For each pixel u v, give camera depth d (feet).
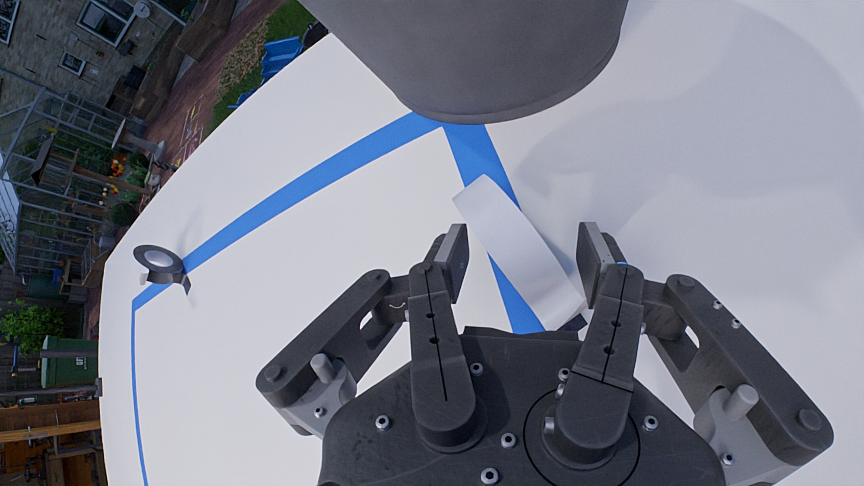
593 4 0.410
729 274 0.458
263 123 1.239
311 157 1.013
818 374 0.331
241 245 1.085
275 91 1.273
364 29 0.468
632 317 0.199
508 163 0.707
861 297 0.314
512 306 0.628
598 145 0.626
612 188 0.595
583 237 0.374
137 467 1.272
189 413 1.054
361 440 0.167
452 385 0.169
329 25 0.515
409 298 0.269
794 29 0.440
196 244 1.276
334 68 1.105
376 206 0.837
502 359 0.212
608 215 0.587
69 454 6.529
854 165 0.352
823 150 0.392
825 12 0.396
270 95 1.285
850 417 0.276
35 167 5.331
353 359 0.285
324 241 0.891
